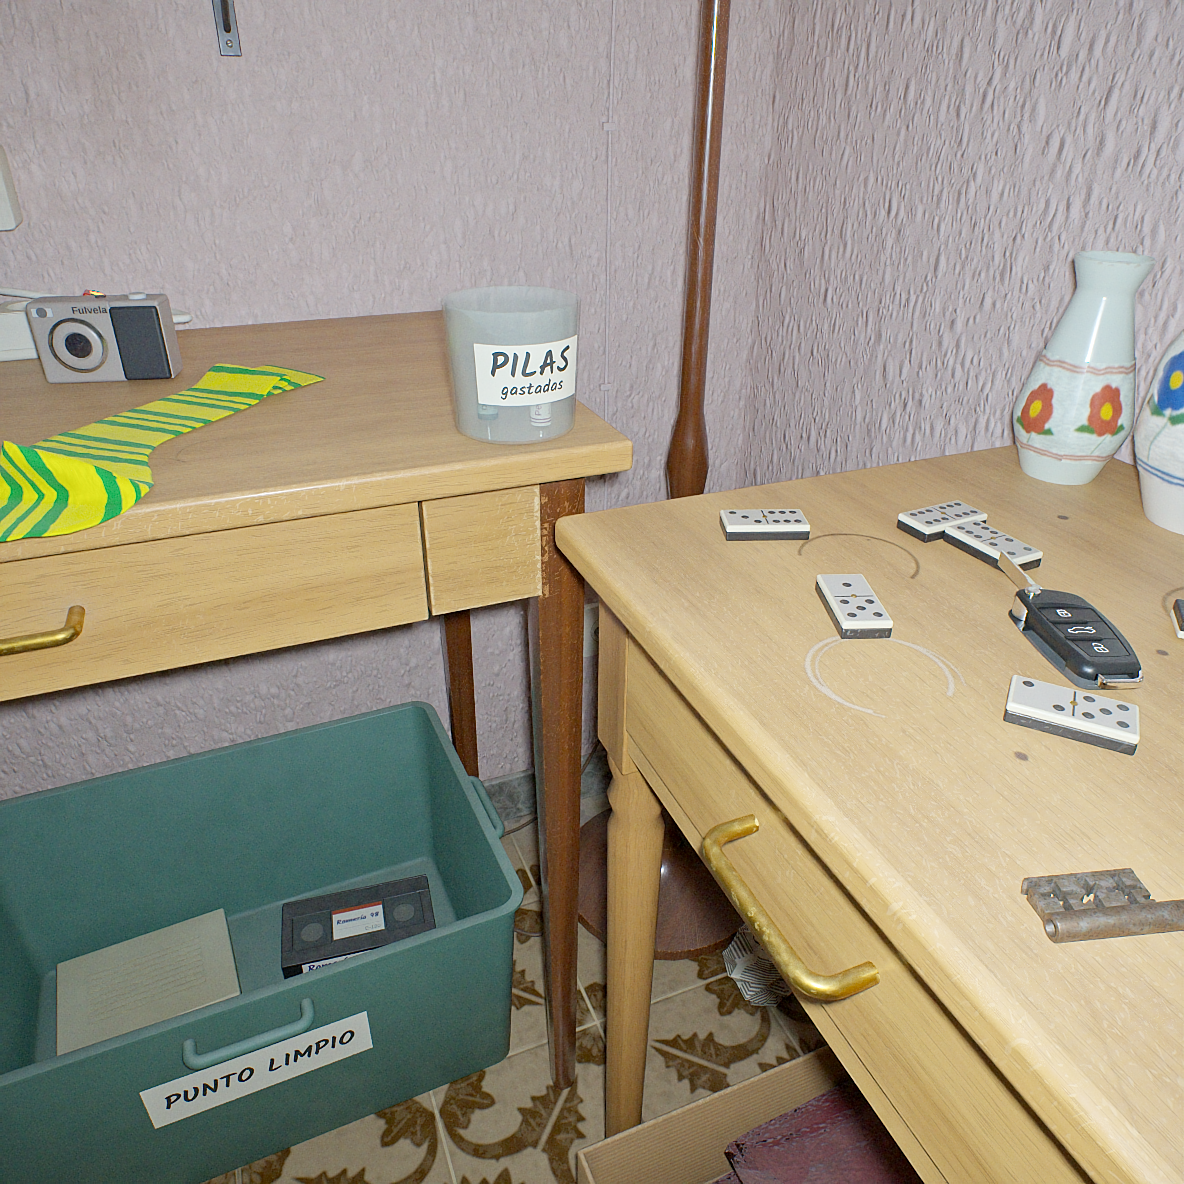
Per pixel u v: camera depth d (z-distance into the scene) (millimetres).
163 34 766
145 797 1041
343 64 827
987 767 350
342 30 815
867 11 841
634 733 553
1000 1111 295
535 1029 1033
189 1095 806
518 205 947
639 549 515
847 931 364
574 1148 915
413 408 645
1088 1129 230
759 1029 1035
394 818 1205
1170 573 496
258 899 1166
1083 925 272
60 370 685
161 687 1037
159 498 498
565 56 898
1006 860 307
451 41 853
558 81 906
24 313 734
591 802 1368
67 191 790
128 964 1049
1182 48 584
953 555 513
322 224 882
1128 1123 227
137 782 1030
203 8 768
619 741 583
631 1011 724
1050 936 276
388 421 619
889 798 334
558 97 913
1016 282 741
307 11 798
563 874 803
